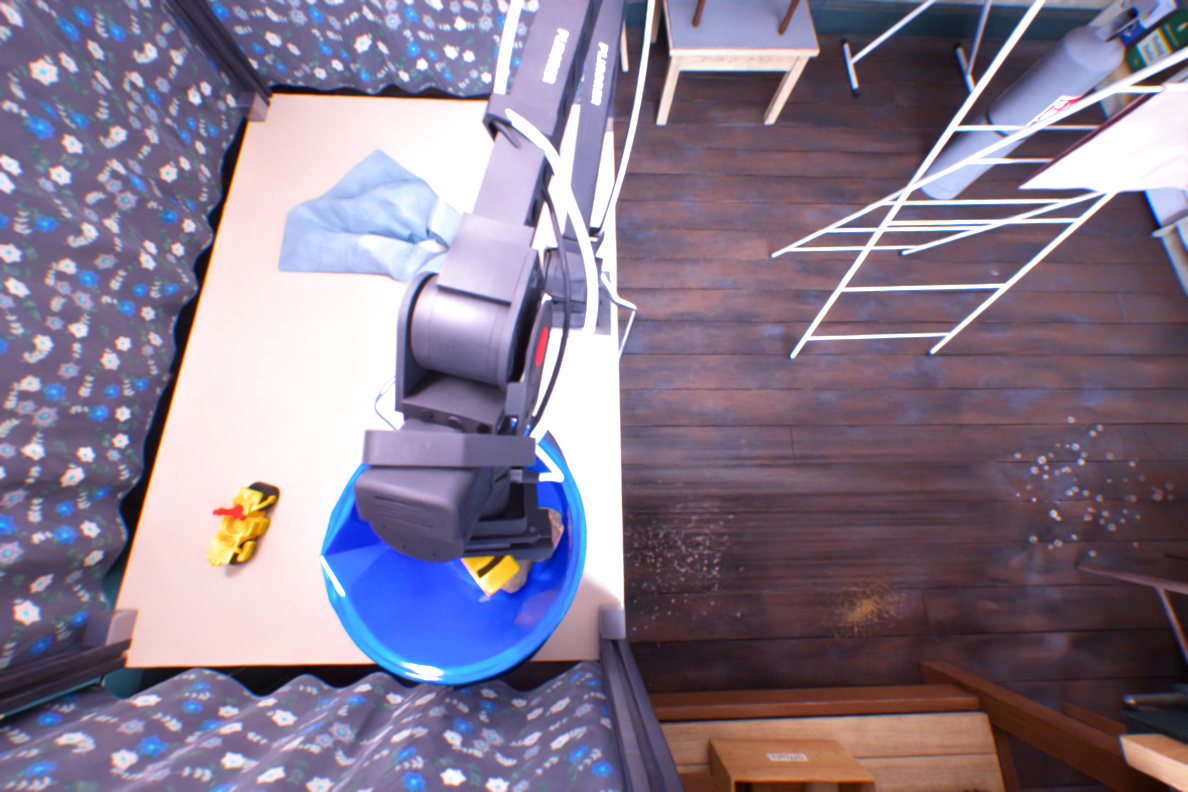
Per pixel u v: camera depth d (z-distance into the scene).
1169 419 1.660
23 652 0.529
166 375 0.718
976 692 1.192
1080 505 1.553
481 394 0.247
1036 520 1.532
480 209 0.239
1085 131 2.050
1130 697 0.704
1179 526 1.547
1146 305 1.797
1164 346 1.747
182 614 0.627
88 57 0.608
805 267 1.782
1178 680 1.408
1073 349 1.727
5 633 0.510
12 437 0.529
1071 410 1.654
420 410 0.232
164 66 0.711
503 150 0.246
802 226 1.837
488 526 0.311
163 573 0.640
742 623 1.403
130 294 0.670
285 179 0.837
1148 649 1.430
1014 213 1.900
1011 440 1.611
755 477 1.535
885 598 1.441
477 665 0.395
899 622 1.423
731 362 1.653
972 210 1.896
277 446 0.697
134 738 0.463
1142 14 1.237
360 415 0.717
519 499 0.349
